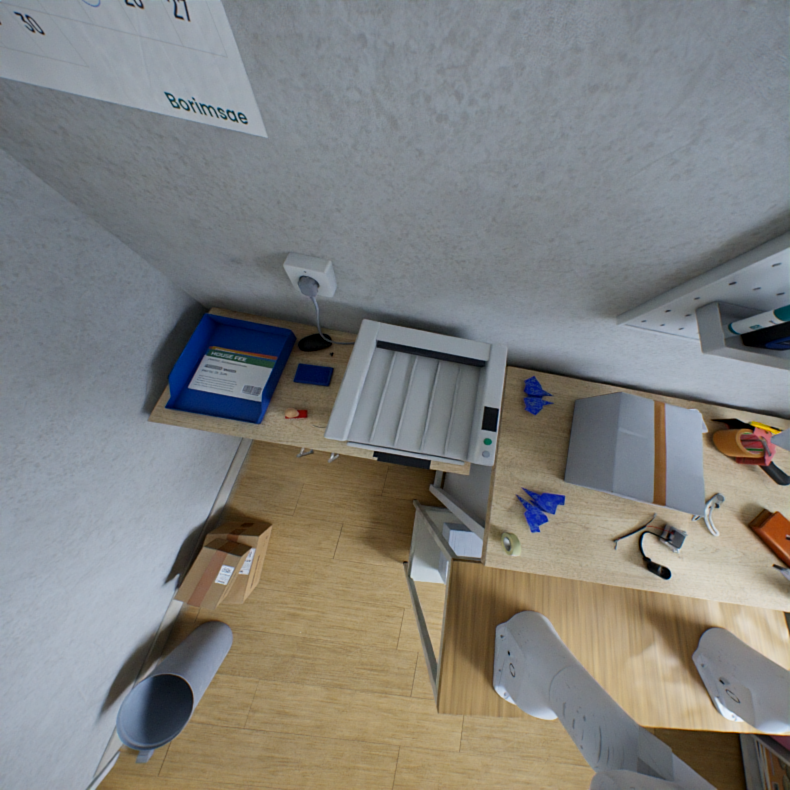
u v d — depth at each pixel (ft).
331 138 0.878
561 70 0.641
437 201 1.037
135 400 2.083
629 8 0.541
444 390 1.903
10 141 1.099
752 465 2.444
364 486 4.210
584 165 0.831
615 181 0.860
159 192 1.232
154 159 1.067
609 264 1.200
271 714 3.276
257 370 2.289
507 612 2.049
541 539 2.046
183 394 2.177
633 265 1.182
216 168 1.060
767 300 1.165
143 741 2.533
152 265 1.919
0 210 1.184
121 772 2.995
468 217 1.084
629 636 2.088
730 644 2.034
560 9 0.556
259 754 3.157
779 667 1.842
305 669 3.443
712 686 2.018
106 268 1.646
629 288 1.328
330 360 2.420
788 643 2.197
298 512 3.996
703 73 0.608
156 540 2.745
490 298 1.612
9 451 1.433
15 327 1.329
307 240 1.382
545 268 1.291
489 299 1.624
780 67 0.581
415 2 0.579
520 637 1.877
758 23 0.533
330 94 0.763
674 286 1.263
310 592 3.704
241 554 3.156
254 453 4.187
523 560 1.986
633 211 0.946
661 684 2.011
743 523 2.261
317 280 1.567
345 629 3.617
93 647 2.329
